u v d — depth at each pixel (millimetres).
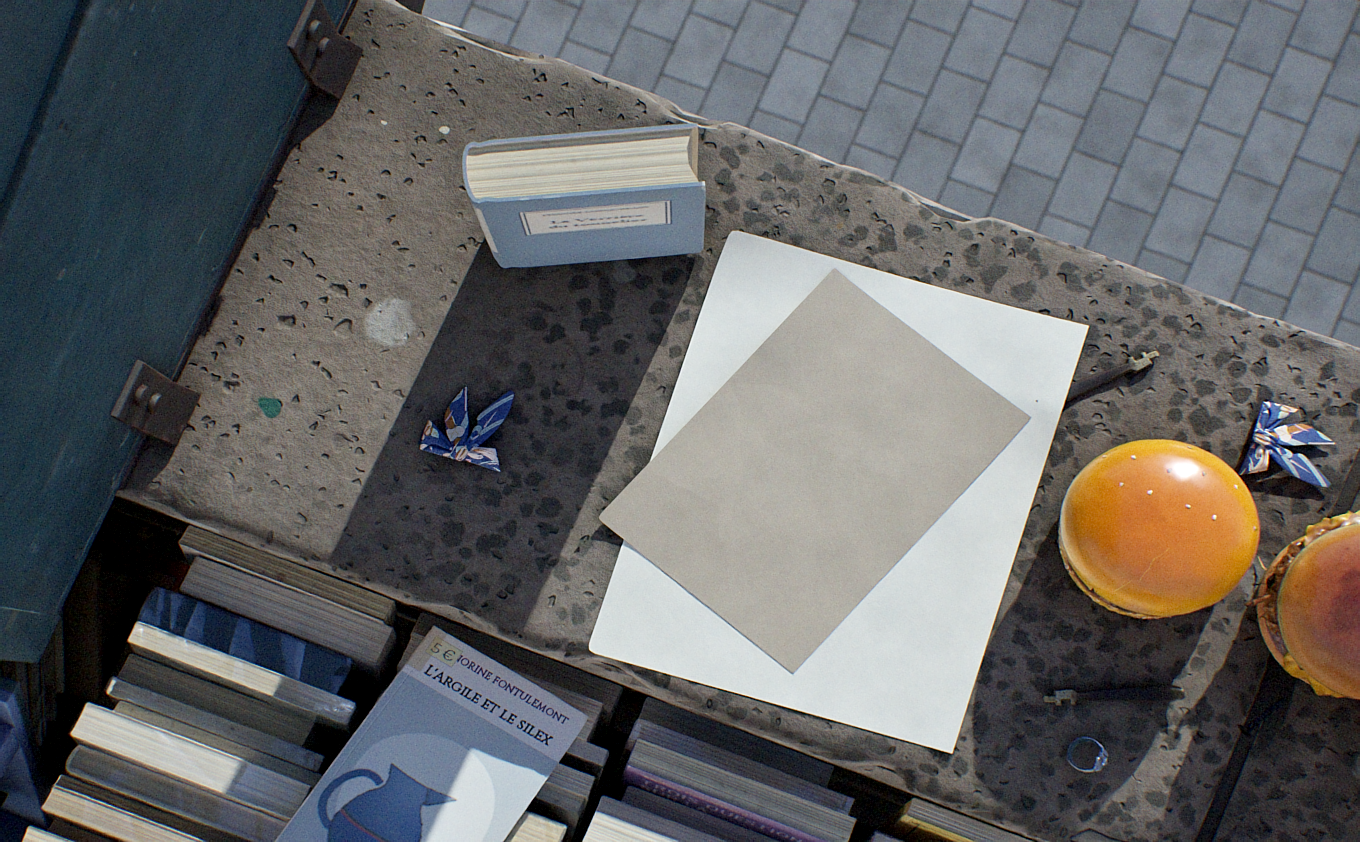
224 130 1411
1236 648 1520
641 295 1550
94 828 1549
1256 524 1462
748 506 1529
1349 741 1512
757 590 1524
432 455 1538
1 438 1260
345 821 1536
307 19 1465
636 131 1358
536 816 1562
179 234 1413
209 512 1536
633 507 1528
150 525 2423
